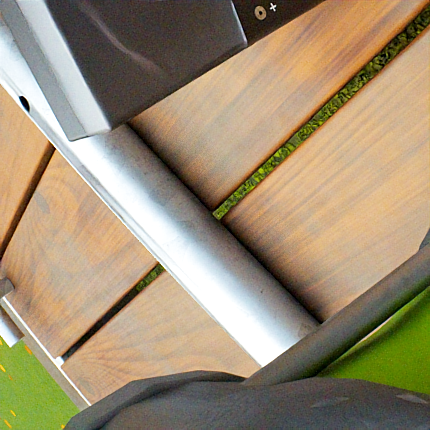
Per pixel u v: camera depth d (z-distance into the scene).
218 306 0.492
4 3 0.288
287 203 0.477
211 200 0.527
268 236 0.505
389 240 0.436
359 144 0.417
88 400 0.898
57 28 0.273
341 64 0.400
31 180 0.705
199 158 0.514
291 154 0.456
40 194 0.701
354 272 0.468
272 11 0.342
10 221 0.783
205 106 0.485
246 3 0.333
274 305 0.492
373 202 0.430
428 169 0.395
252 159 0.479
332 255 0.473
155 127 0.530
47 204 0.701
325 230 0.466
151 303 0.657
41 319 0.864
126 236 0.629
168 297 0.632
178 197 0.512
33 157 0.672
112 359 0.779
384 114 0.396
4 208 0.773
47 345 0.896
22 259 0.810
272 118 0.451
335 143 0.428
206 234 0.503
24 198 0.741
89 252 0.690
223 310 0.491
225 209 1.512
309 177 0.453
